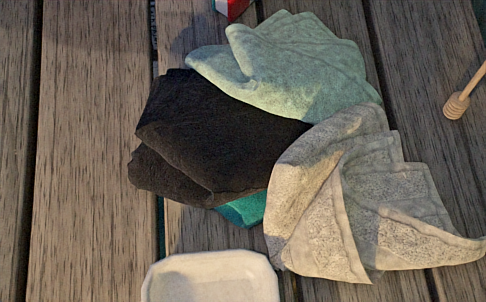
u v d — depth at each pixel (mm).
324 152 559
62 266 570
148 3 720
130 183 609
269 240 567
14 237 581
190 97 605
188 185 561
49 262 572
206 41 689
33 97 660
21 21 691
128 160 620
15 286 563
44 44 679
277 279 542
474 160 633
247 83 566
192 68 631
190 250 580
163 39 688
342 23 706
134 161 594
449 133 646
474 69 682
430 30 704
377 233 562
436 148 638
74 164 616
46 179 608
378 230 563
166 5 709
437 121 652
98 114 642
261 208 573
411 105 660
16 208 594
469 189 618
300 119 587
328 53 639
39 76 693
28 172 621
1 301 555
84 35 686
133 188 607
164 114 600
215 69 596
